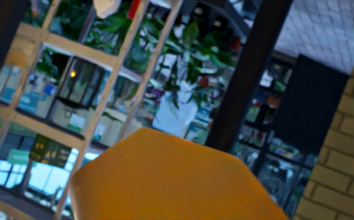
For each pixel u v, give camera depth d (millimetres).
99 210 106
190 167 109
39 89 23588
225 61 5504
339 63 7883
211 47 5131
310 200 2518
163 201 103
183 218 97
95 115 3098
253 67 4000
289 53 8609
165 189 105
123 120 24387
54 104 3569
